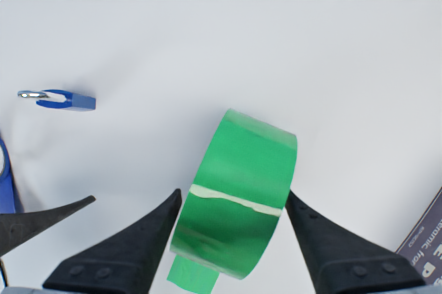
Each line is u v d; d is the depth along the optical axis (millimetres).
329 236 97
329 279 77
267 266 243
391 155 229
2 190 246
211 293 248
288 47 227
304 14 224
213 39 230
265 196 127
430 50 219
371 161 230
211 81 233
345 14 222
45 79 242
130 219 247
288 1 224
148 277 91
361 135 229
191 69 233
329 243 93
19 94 169
